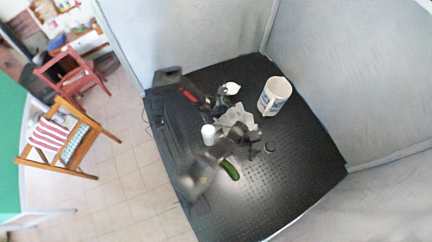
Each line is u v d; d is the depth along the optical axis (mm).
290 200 772
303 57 910
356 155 778
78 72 1331
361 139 716
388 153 569
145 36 714
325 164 864
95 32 1483
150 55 835
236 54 1180
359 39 530
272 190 795
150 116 907
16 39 933
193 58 1025
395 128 505
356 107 698
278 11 891
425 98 340
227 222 716
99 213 1273
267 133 938
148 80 988
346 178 800
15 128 801
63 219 1162
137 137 1676
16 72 1289
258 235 689
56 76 1573
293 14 807
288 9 813
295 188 801
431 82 302
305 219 674
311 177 829
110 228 1223
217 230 696
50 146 767
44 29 1230
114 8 508
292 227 668
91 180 1414
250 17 918
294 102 1047
